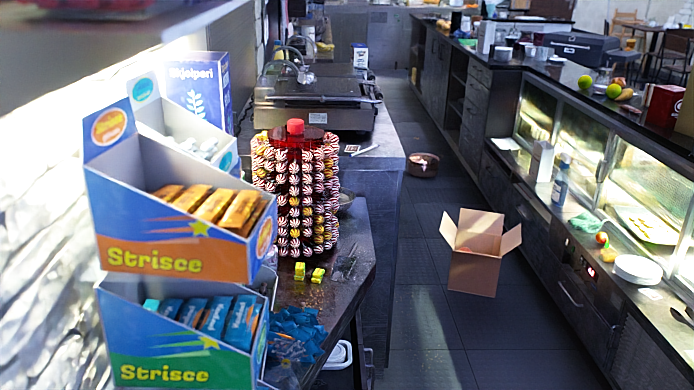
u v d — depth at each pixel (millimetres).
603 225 2416
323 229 1261
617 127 2323
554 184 2600
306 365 955
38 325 569
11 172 519
